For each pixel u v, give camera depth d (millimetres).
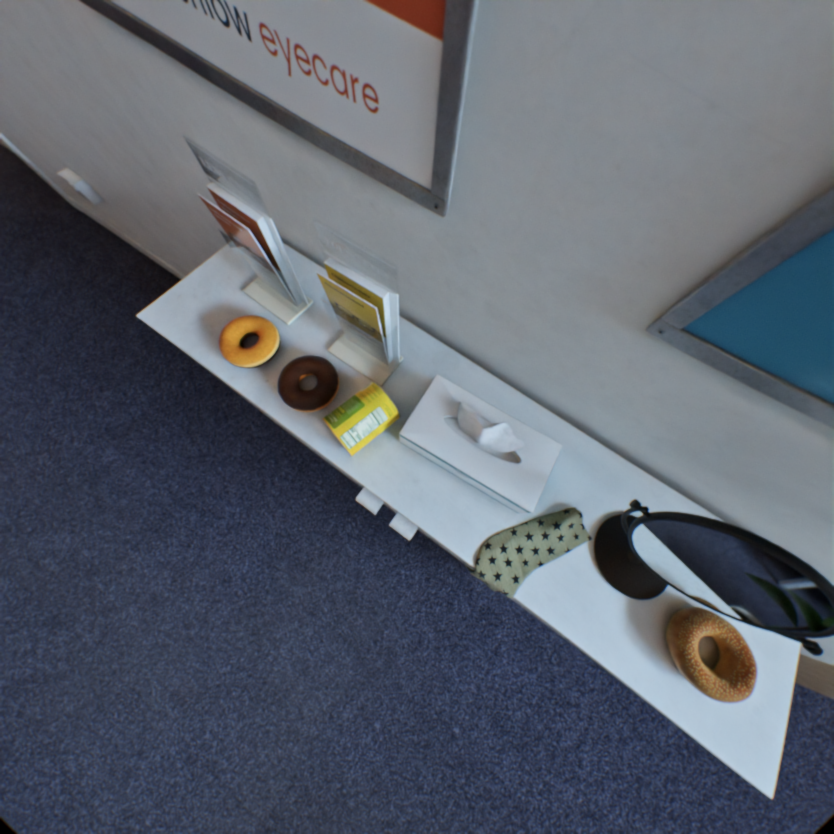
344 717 1161
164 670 1184
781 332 279
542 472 487
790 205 228
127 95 628
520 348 517
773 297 263
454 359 615
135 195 1085
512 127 283
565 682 1229
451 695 1196
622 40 214
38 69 772
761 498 464
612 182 272
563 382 520
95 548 1303
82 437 1446
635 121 237
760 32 186
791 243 231
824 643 703
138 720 1139
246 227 446
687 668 442
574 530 517
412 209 422
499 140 297
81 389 1520
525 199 325
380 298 422
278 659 1207
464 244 417
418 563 1341
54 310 1651
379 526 1382
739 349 309
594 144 260
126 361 1579
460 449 493
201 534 1336
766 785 430
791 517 461
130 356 1589
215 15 368
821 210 212
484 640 1259
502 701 1199
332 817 1081
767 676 469
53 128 1040
